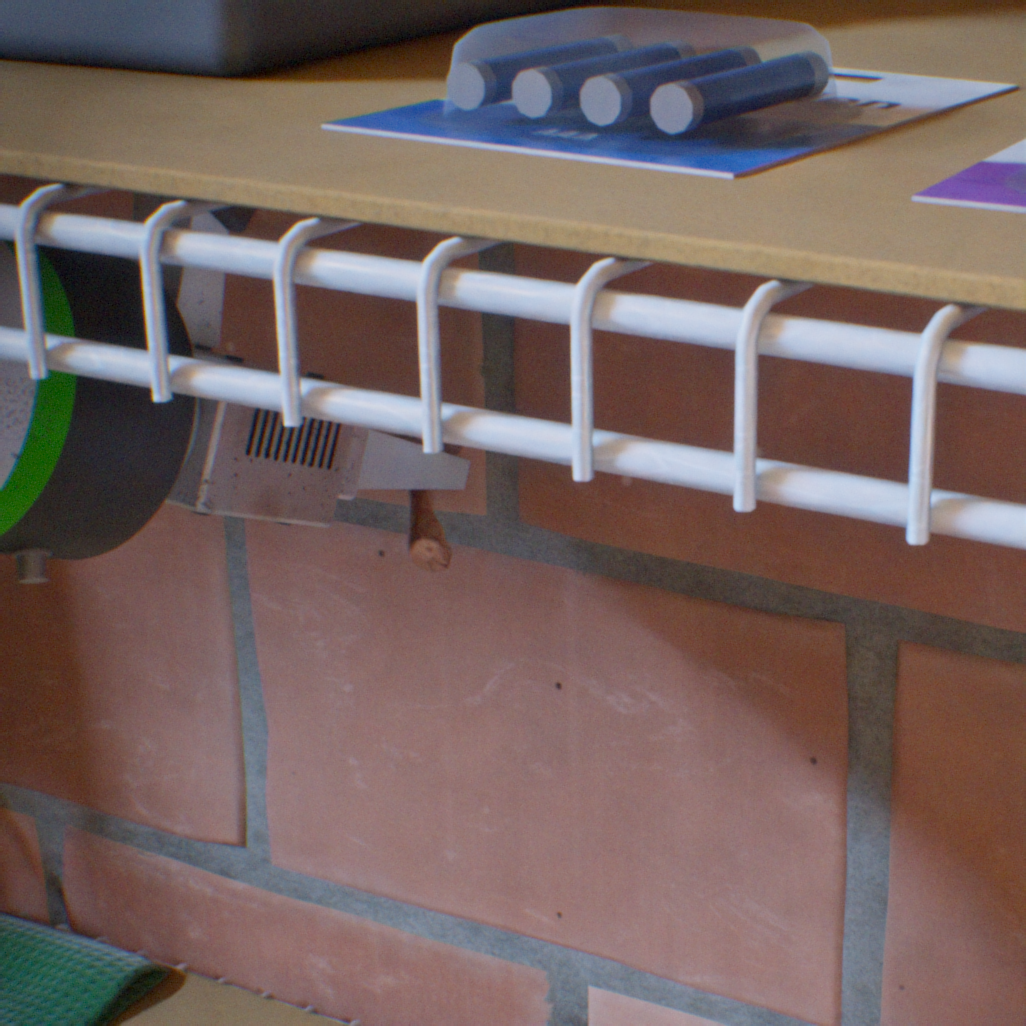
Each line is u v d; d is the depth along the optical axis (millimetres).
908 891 855
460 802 950
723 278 800
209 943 1055
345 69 440
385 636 937
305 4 433
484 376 868
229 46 418
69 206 937
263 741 996
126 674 1020
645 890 918
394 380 887
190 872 1044
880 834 854
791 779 864
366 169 338
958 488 785
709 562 846
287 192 325
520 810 935
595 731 902
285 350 324
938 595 804
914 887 853
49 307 606
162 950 1073
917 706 824
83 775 1058
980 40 505
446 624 919
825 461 806
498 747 929
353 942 1009
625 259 306
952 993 862
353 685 955
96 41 428
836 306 783
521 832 939
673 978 928
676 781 891
